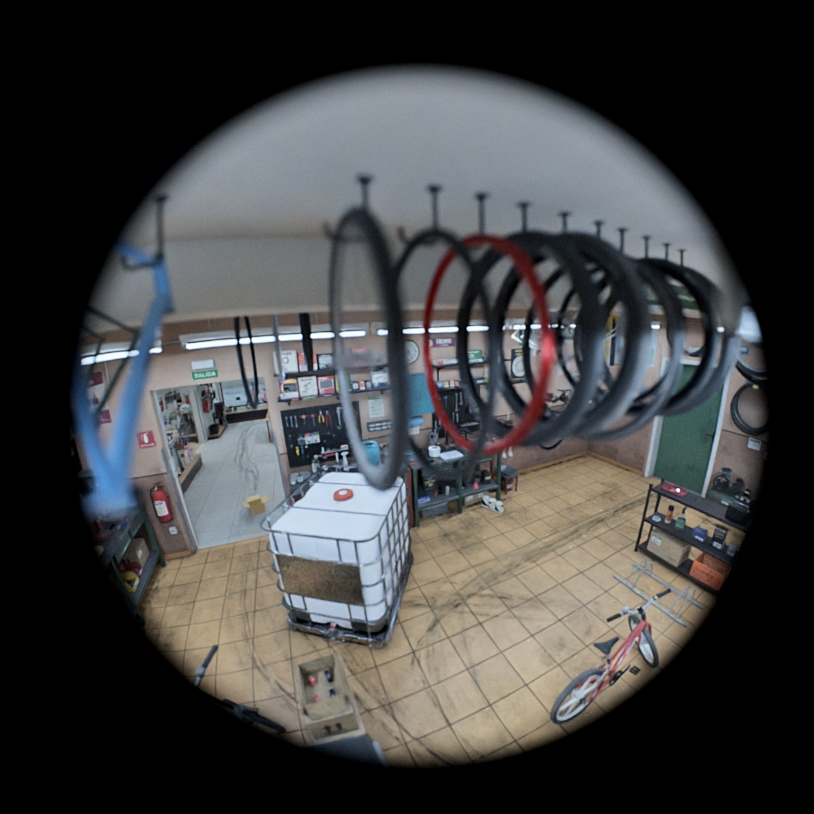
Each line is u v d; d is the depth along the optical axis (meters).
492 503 4.529
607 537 3.739
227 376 3.436
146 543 3.412
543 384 0.666
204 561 3.564
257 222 0.900
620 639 2.362
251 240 1.029
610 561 3.323
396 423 0.511
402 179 0.709
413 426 4.548
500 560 3.520
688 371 4.414
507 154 0.596
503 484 5.033
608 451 5.876
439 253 1.319
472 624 2.710
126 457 0.476
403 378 0.482
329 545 2.305
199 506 4.862
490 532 4.040
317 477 3.829
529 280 0.631
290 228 0.992
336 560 2.296
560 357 1.399
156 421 3.220
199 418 7.947
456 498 4.401
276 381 3.669
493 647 2.463
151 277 0.925
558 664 2.241
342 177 0.677
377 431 4.342
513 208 0.914
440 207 0.902
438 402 1.156
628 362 0.772
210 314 1.110
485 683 2.157
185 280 0.974
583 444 6.222
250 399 1.695
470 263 0.576
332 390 3.775
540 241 0.761
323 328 2.542
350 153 0.575
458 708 1.979
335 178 0.678
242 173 0.592
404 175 0.689
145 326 0.650
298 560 2.351
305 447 3.971
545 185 0.743
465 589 3.131
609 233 1.130
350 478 3.224
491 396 0.579
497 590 3.088
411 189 0.769
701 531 2.764
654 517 3.256
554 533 3.926
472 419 4.926
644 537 3.646
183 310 0.994
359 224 0.535
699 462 4.406
